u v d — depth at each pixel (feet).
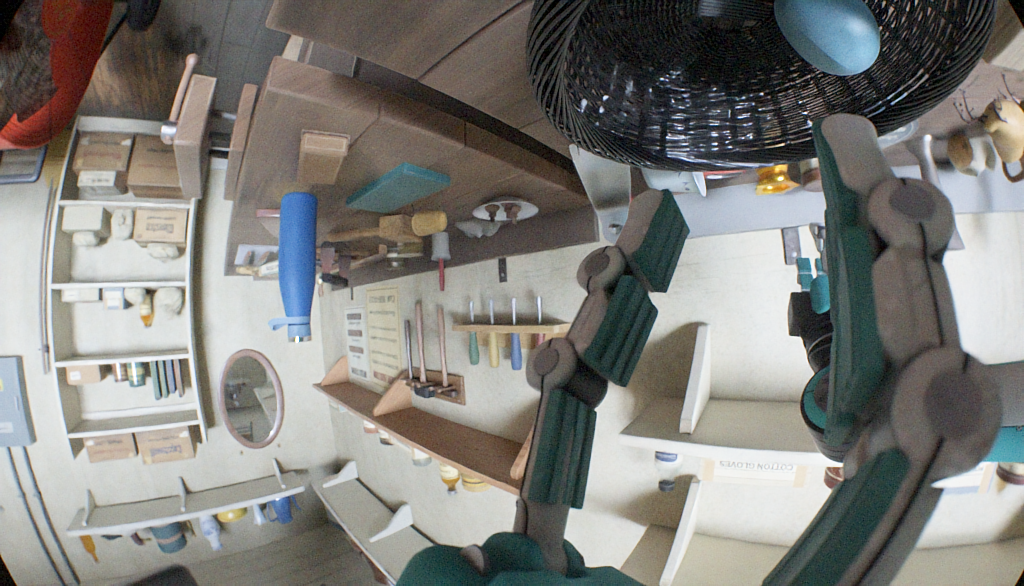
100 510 2.233
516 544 0.179
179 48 2.162
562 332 2.555
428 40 0.635
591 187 1.056
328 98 0.896
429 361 3.826
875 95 0.432
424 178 1.561
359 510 4.667
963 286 0.780
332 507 4.639
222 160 4.892
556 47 0.414
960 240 0.595
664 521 2.018
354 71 1.083
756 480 1.236
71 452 1.885
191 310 4.255
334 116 0.983
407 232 2.356
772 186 1.272
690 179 1.002
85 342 2.752
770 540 1.488
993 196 0.546
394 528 4.186
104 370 2.888
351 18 0.514
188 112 0.827
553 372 0.250
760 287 1.668
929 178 0.697
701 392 1.586
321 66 0.969
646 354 2.167
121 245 3.387
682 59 0.677
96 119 2.261
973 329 0.726
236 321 5.260
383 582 3.854
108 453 2.485
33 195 1.696
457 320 3.457
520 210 2.287
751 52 0.590
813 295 0.773
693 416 1.415
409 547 3.839
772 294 1.620
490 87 0.863
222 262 5.060
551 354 0.260
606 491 2.350
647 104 0.817
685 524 1.628
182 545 3.136
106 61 1.554
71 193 2.287
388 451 4.749
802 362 1.493
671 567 1.448
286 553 4.792
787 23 0.371
